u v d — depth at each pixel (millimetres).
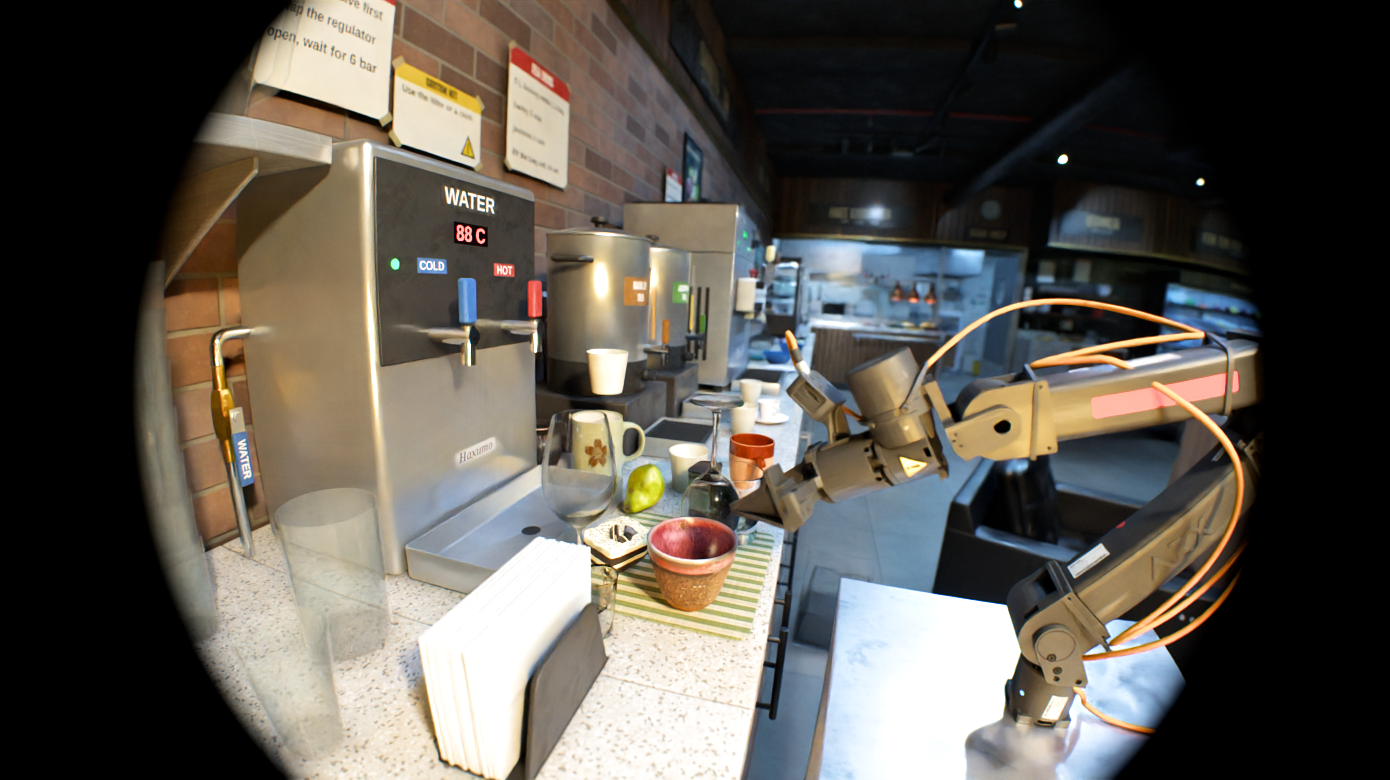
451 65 952
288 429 573
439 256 594
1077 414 363
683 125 2553
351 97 719
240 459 539
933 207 6752
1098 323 6507
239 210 531
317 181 492
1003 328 7118
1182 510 345
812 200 7124
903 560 2393
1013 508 1544
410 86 833
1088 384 357
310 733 343
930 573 2278
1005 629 559
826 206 7076
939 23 2686
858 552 2460
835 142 5326
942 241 6804
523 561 427
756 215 5493
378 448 542
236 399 629
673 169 2471
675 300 1392
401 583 572
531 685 367
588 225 1652
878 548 2506
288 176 502
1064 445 4539
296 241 514
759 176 5157
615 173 1812
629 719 408
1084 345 6082
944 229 6772
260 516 674
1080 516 1909
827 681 665
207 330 576
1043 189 6075
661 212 1694
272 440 586
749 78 3793
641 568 643
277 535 624
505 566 414
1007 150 4145
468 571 553
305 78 630
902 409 406
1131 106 3251
